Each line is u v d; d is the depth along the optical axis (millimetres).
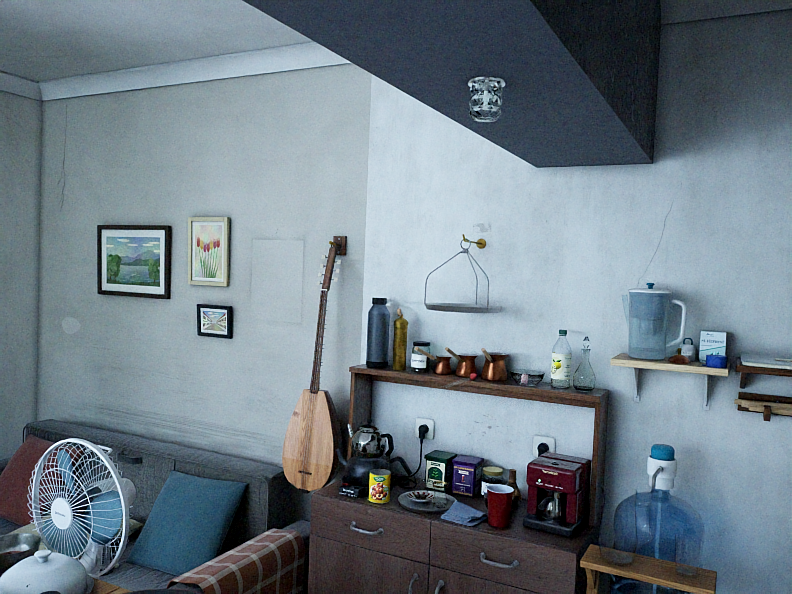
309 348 2954
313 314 2940
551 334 2462
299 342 2978
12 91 3576
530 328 2498
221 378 3188
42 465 1990
